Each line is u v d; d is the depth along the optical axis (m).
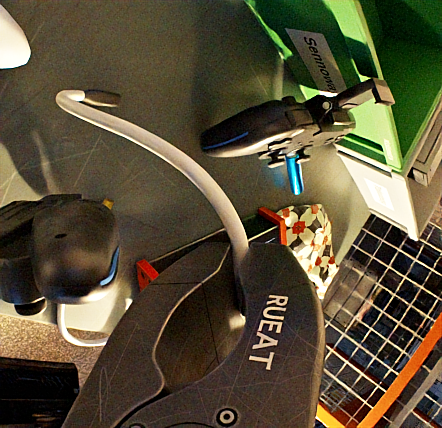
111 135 0.287
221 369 0.090
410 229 0.624
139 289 0.394
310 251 0.542
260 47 0.344
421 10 0.378
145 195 0.340
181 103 0.317
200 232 0.417
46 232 0.132
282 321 0.101
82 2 0.217
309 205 0.526
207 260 0.140
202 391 0.085
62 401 1.272
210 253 0.146
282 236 0.448
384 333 6.451
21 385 1.281
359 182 0.611
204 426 0.077
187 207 0.384
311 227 0.518
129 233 0.349
